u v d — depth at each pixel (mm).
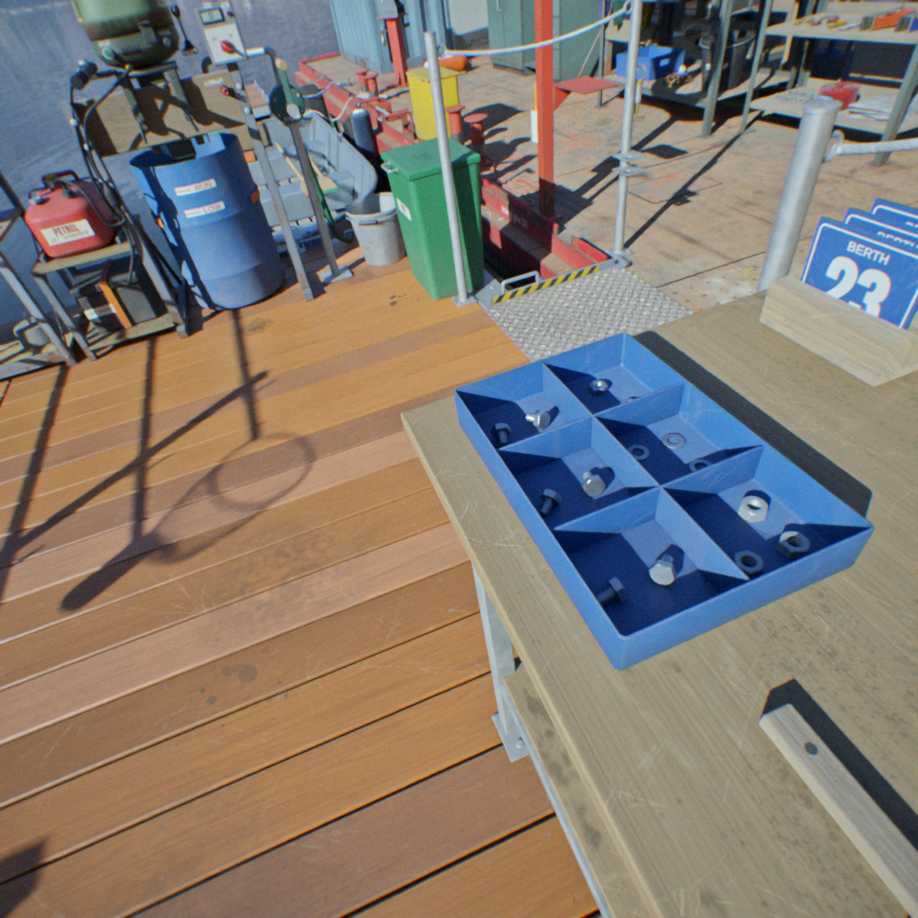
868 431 501
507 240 3141
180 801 1112
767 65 4662
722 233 2572
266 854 1022
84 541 1686
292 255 2557
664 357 624
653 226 2729
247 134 6344
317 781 1100
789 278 614
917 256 492
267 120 6351
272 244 2685
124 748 1203
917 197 2552
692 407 523
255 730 1192
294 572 1488
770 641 377
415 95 4260
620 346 600
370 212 2875
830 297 576
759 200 2774
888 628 372
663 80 3912
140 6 1907
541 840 978
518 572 445
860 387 544
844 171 2879
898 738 326
